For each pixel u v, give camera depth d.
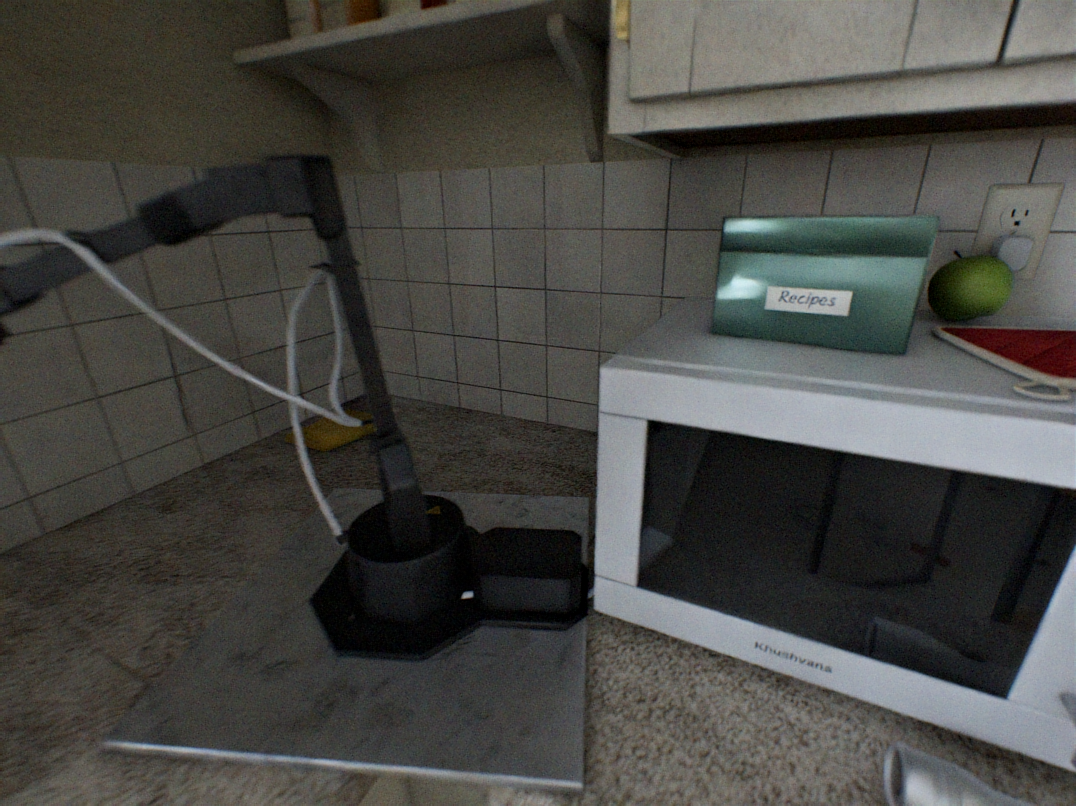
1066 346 0.430
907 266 0.414
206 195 0.334
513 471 0.828
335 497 0.740
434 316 1.046
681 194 0.762
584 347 0.919
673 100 0.461
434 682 0.448
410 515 0.477
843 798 0.367
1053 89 0.357
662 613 0.483
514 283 0.938
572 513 0.693
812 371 0.399
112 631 0.522
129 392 0.750
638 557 0.475
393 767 0.381
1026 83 0.361
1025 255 0.596
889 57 0.373
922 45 0.363
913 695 0.401
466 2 0.619
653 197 0.781
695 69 0.428
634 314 0.857
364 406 1.110
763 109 0.434
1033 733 0.371
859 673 0.415
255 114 0.868
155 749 0.398
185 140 0.776
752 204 0.726
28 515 0.665
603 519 0.476
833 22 0.380
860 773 0.383
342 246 0.406
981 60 0.353
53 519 0.689
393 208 0.999
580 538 0.556
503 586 0.504
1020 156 0.590
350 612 0.516
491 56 0.784
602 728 0.418
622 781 0.379
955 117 0.507
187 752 0.395
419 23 0.654
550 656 0.473
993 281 0.509
